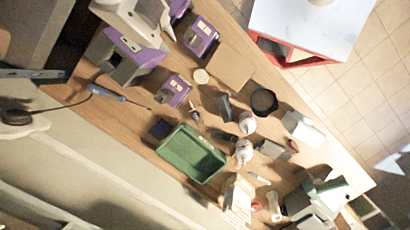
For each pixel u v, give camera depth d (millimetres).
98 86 441
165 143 525
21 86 383
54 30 361
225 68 391
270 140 521
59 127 382
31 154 312
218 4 390
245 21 1150
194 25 366
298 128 379
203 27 368
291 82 1324
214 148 527
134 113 496
